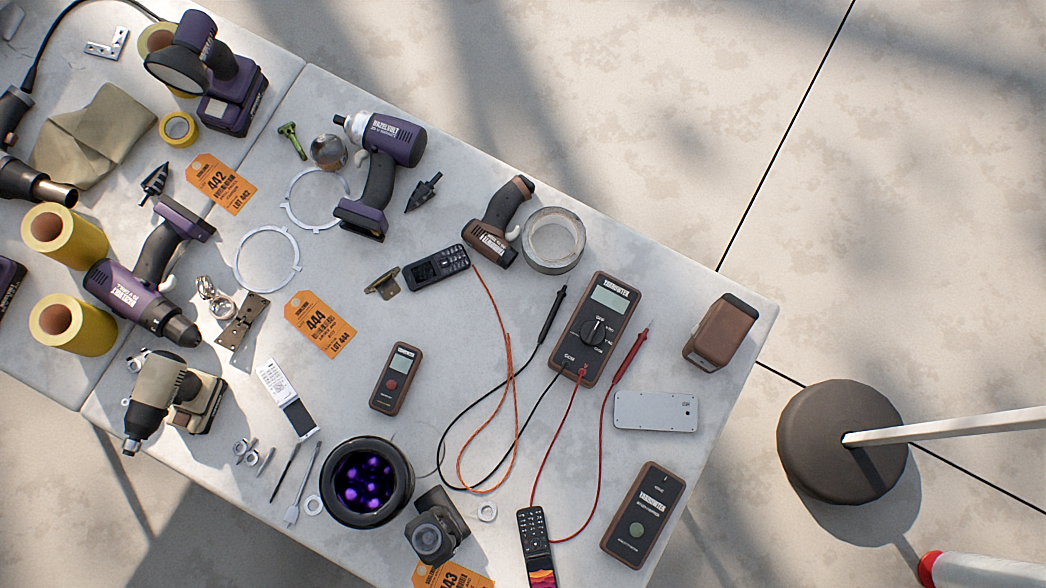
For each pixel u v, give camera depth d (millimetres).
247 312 1354
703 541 2009
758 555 2003
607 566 1286
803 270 2154
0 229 1392
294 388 1340
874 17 2308
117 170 1415
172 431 1324
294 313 1365
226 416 1329
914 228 2180
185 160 1420
